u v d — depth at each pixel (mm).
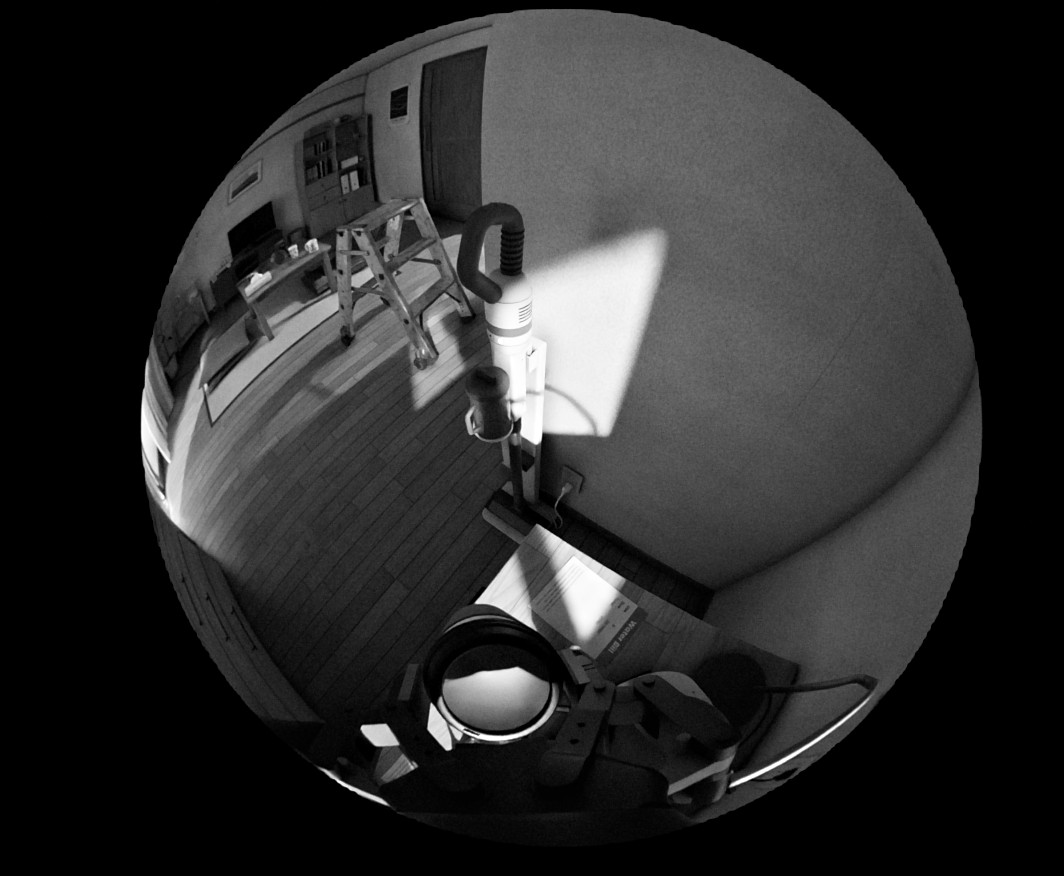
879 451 402
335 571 1038
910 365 287
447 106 1943
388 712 83
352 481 1272
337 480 1264
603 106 315
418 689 109
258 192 1767
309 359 1683
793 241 319
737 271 399
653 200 395
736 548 826
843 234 263
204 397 1435
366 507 1213
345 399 1524
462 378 1655
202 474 1124
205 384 1505
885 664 170
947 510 203
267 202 2009
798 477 557
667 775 54
